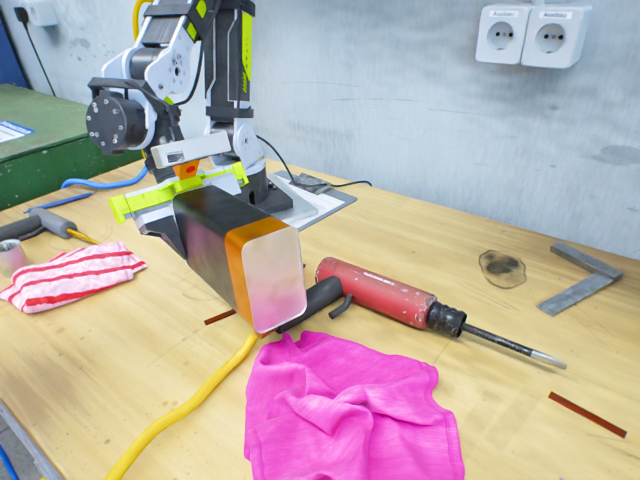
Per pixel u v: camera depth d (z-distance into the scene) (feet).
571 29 1.908
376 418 1.496
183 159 1.697
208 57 2.349
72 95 5.523
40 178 3.544
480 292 2.034
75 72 5.207
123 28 4.224
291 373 1.582
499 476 1.319
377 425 1.474
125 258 2.308
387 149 2.979
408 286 1.857
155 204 1.871
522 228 2.484
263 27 3.168
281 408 1.516
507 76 2.309
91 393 1.654
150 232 1.906
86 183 3.152
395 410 1.441
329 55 2.930
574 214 2.411
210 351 1.804
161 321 1.972
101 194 3.132
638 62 1.949
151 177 3.345
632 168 2.144
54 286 2.046
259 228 1.451
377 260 2.288
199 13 1.935
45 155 3.520
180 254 1.916
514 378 1.617
